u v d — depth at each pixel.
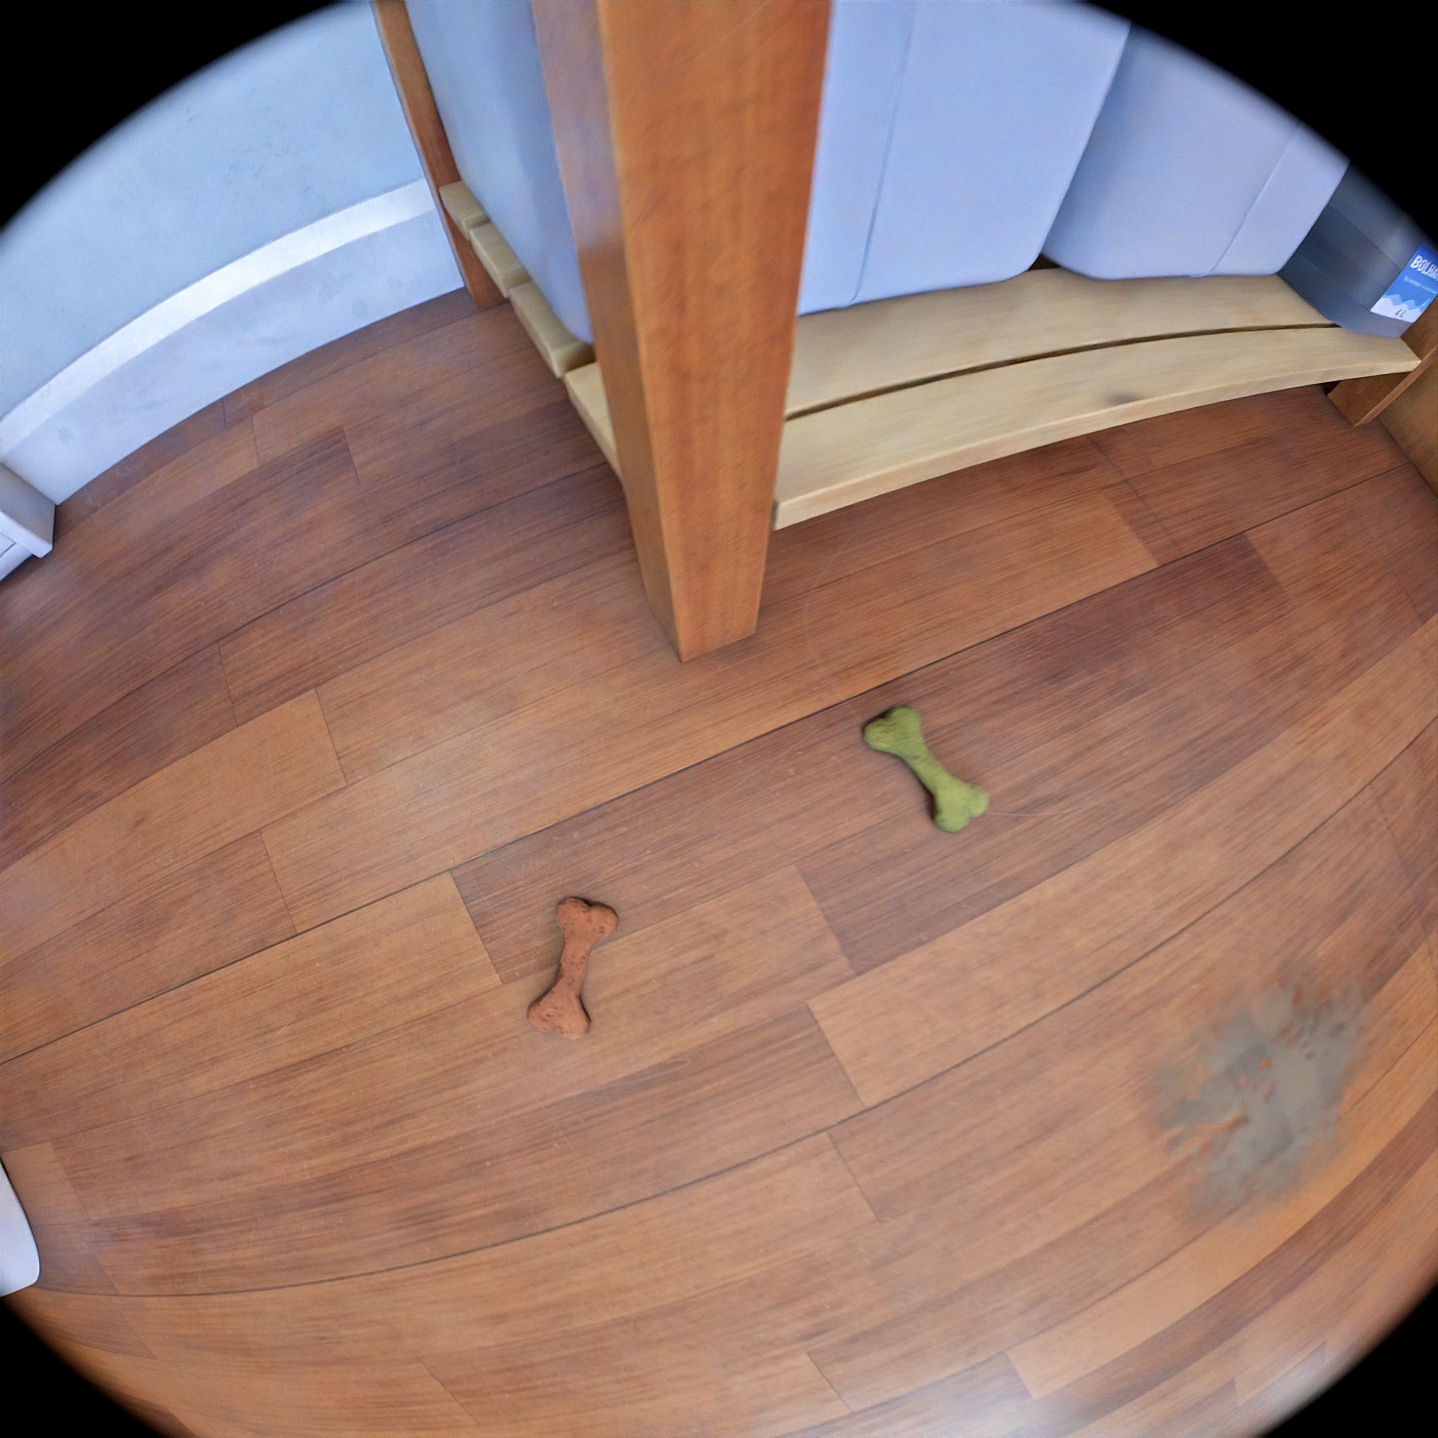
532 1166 0.290
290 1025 0.304
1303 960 0.306
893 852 0.324
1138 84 0.228
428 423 0.386
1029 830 0.326
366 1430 0.238
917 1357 0.260
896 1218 0.282
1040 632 0.350
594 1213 0.284
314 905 0.319
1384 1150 0.271
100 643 0.355
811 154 0.094
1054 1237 0.276
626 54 0.062
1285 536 0.370
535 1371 0.259
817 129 0.088
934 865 0.323
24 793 0.332
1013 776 0.332
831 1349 0.264
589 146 0.089
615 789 0.332
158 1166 0.280
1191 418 0.392
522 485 0.372
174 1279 0.260
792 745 0.336
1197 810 0.327
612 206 0.099
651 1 0.050
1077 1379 0.249
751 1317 0.270
